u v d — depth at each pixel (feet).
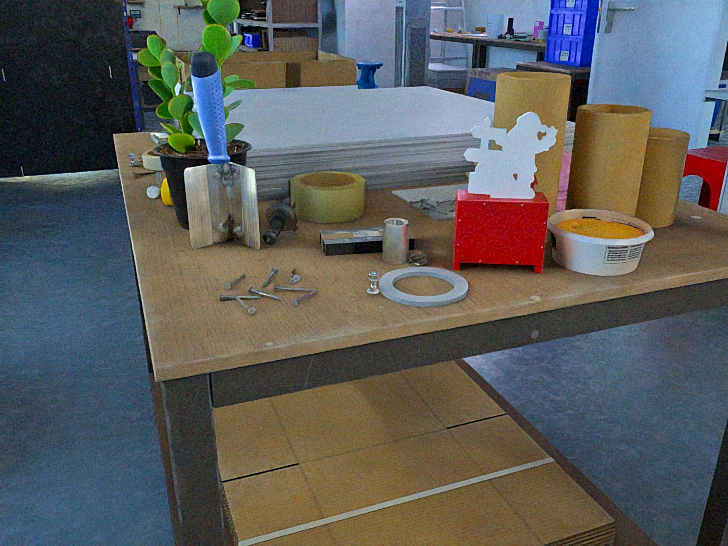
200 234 2.631
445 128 3.682
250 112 4.189
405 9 17.421
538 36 16.234
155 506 4.798
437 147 3.517
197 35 47.738
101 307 7.902
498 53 21.983
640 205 2.872
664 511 4.766
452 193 3.364
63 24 11.866
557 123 2.514
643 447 5.449
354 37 23.971
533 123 2.244
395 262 2.485
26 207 11.702
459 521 3.629
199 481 1.983
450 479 3.947
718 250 2.637
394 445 4.249
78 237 10.231
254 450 4.198
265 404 4.676
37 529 4.586
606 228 2.510
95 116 12.590
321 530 3.565
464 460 4.112
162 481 5.047
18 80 11.922
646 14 13.312
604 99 13.676
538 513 3.688
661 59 13.839
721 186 8.632
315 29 26.943
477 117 4.034
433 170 3.561
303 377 1.986
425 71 18.169
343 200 2.916
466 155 2.305
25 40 11.743
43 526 4.612
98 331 7.330
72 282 8.600
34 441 5.500
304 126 3.728
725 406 6.005
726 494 3.122
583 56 14.209
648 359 6.791
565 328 2.306
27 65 11.890
